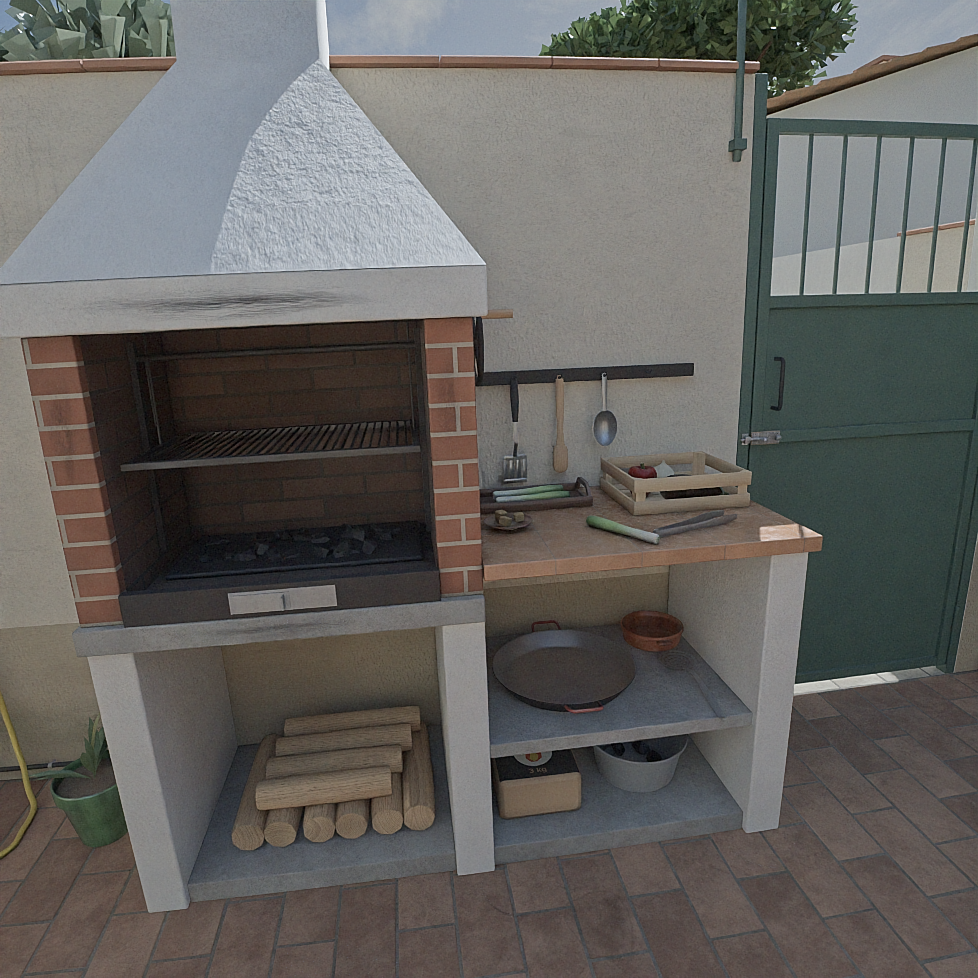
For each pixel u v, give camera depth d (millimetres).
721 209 1907
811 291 4243
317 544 1711
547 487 1906
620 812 1767
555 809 1757
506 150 1790
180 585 1501
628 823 1726
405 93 1721
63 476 1278
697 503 1749
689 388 2031
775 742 1675
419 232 1275
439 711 2199
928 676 2449
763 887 1572
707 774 1898
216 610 1373
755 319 2004
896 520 2273
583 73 1766
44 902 1592
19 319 1179
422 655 2139
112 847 1772
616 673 1878
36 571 1906
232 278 1212
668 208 1886
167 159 1275
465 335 1314
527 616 2153
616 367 1954
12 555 1885
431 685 2170
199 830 1700
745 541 1502
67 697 2015
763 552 1506
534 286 1892
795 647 1608
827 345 2075
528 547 1523
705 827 1741
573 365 1965
